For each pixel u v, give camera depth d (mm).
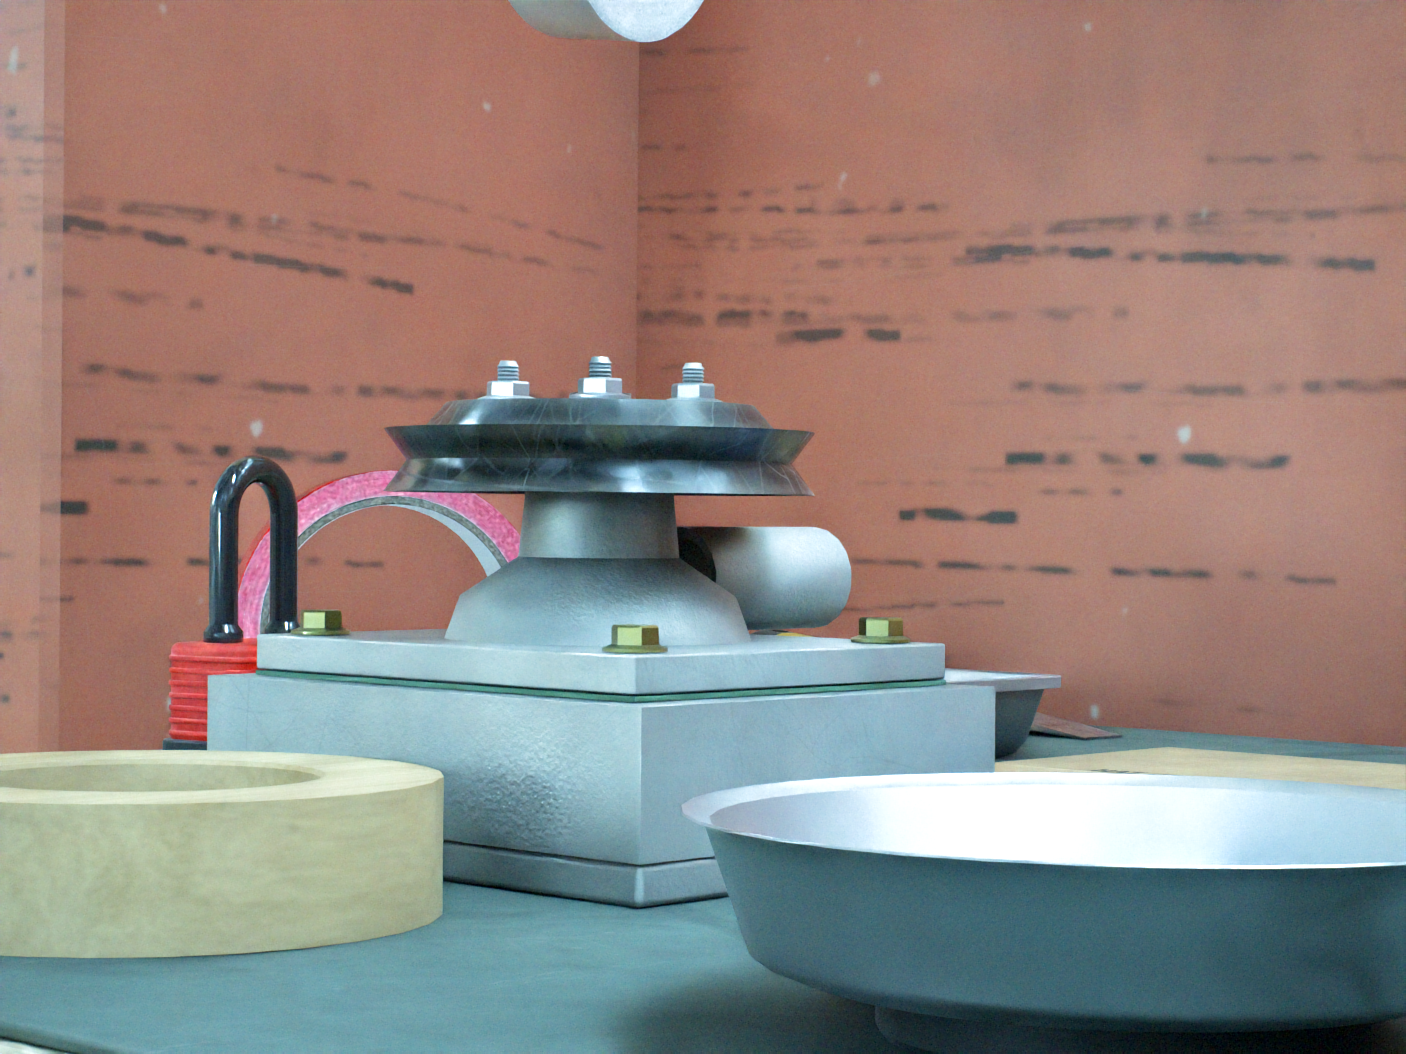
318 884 593
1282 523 1208
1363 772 984
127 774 678
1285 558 1207
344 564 1331
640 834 655
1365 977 438
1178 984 432
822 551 803
